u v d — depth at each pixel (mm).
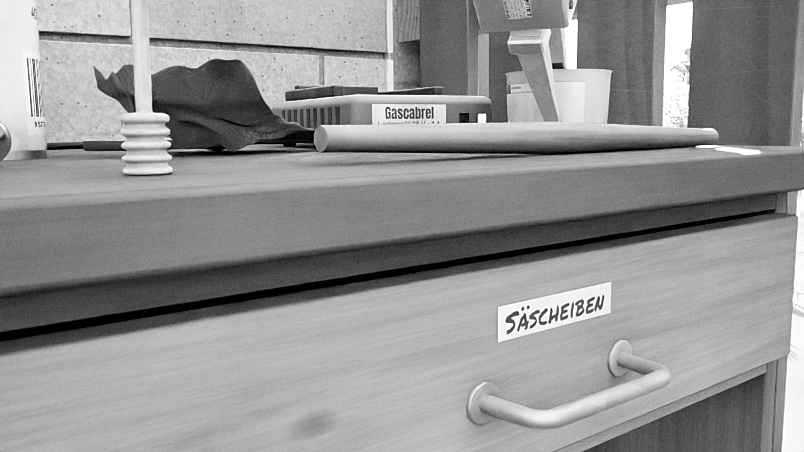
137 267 237
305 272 315
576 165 370
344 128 369
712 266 482
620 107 751
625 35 739
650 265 439
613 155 449
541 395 390
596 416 421
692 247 465
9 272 215
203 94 493
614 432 466
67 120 808
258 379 285
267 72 949
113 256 232
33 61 498
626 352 424
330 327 303
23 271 217
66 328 615
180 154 555
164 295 279
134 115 303
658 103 727
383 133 381
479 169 330
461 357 351
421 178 308
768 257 528
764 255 524
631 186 395
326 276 322
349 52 1029
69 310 258
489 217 332
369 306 315
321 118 633
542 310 383
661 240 445
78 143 745
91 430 248
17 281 216
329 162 404
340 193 282
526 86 588
